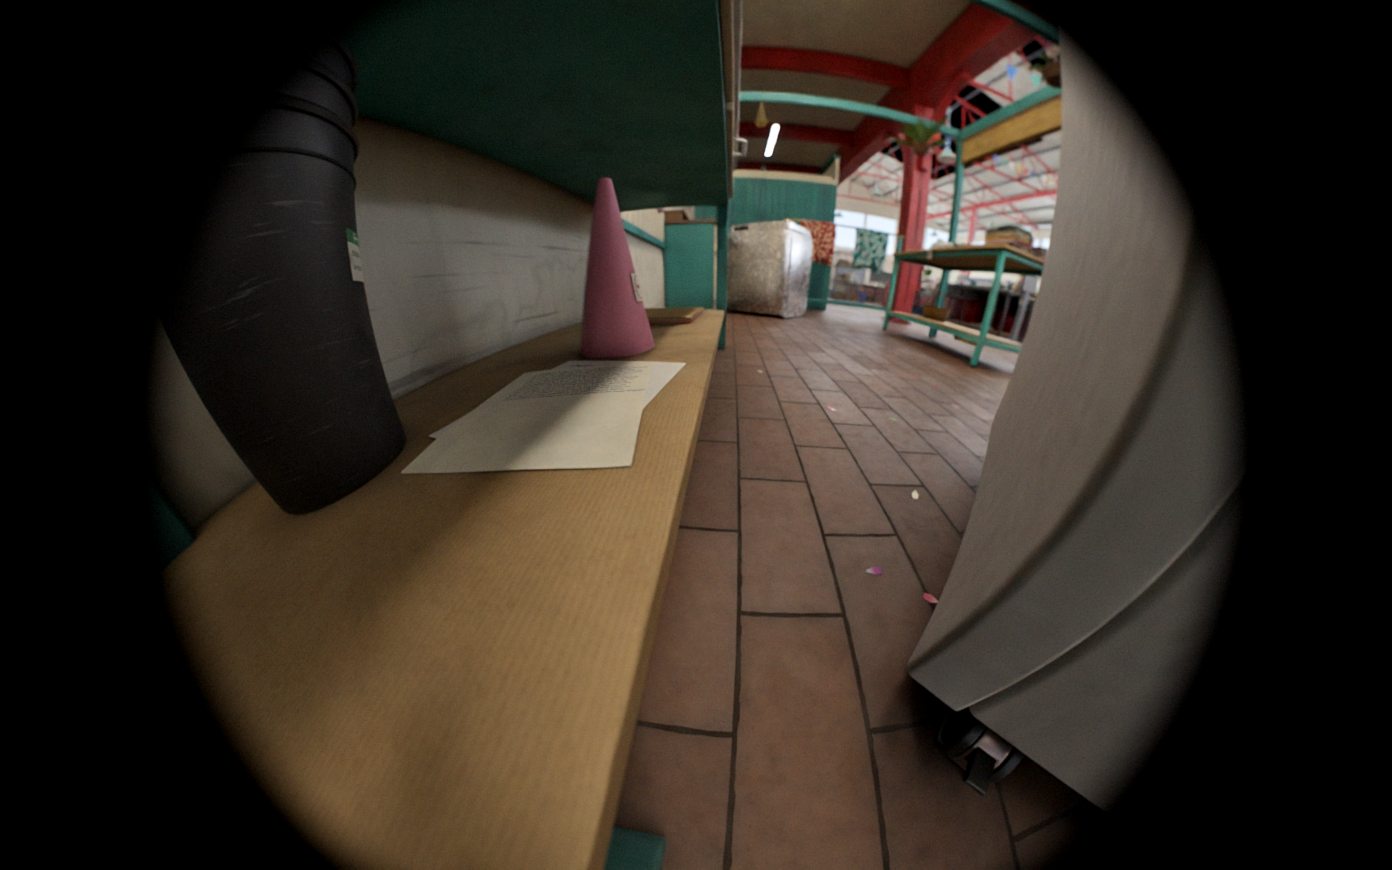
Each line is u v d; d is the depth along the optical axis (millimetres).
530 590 112
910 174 2577
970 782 87
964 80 1227
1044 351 193
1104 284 70
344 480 150
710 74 264
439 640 85
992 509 185
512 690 75
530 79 226
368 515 140
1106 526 52
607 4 127
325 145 66
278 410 97
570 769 57
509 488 175
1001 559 112
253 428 85
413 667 72
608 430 241
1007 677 88
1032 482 119
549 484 179
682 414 270
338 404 139
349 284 132
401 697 61
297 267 85
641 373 382
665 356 469
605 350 469
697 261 2152
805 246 2571
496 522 147
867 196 17416
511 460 201
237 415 74
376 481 173
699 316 1014
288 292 84
